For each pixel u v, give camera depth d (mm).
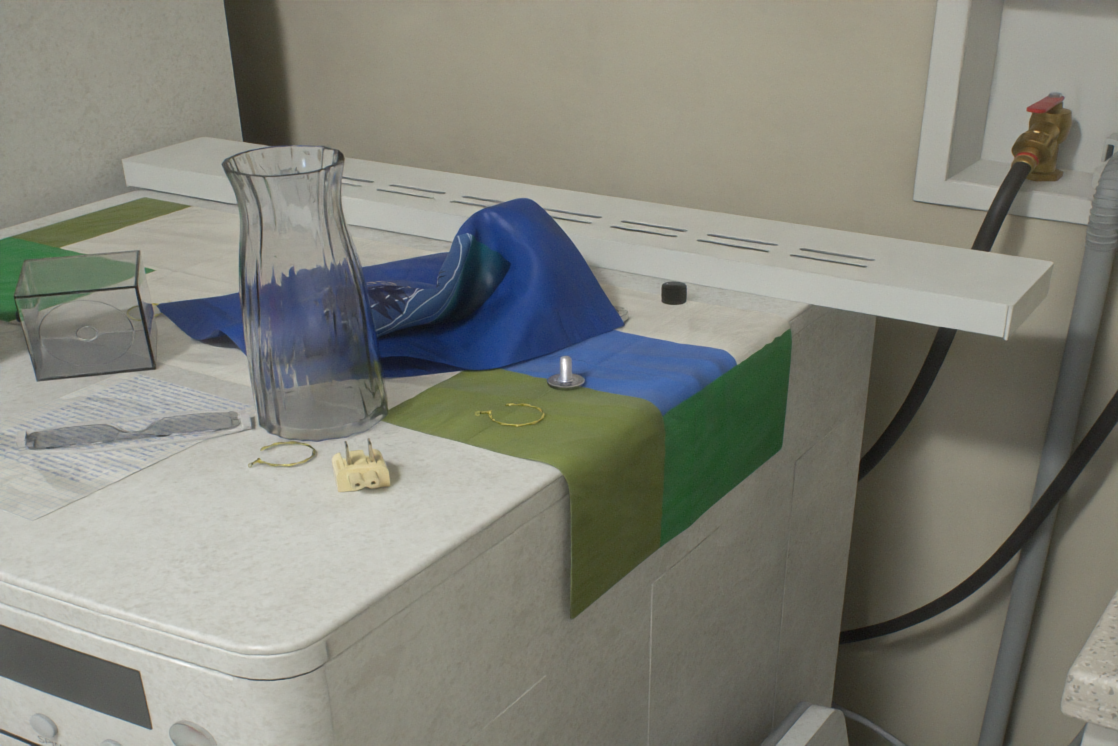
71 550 747
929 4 1226
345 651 696
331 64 1612
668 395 923
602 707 976
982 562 1462
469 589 779
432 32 1517
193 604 697
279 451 854
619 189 1484
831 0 1270
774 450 1092
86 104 1360
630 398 914
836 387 1191
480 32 1485
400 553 741
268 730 690
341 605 695
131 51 1387
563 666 906
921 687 1581
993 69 1311
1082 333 1252
